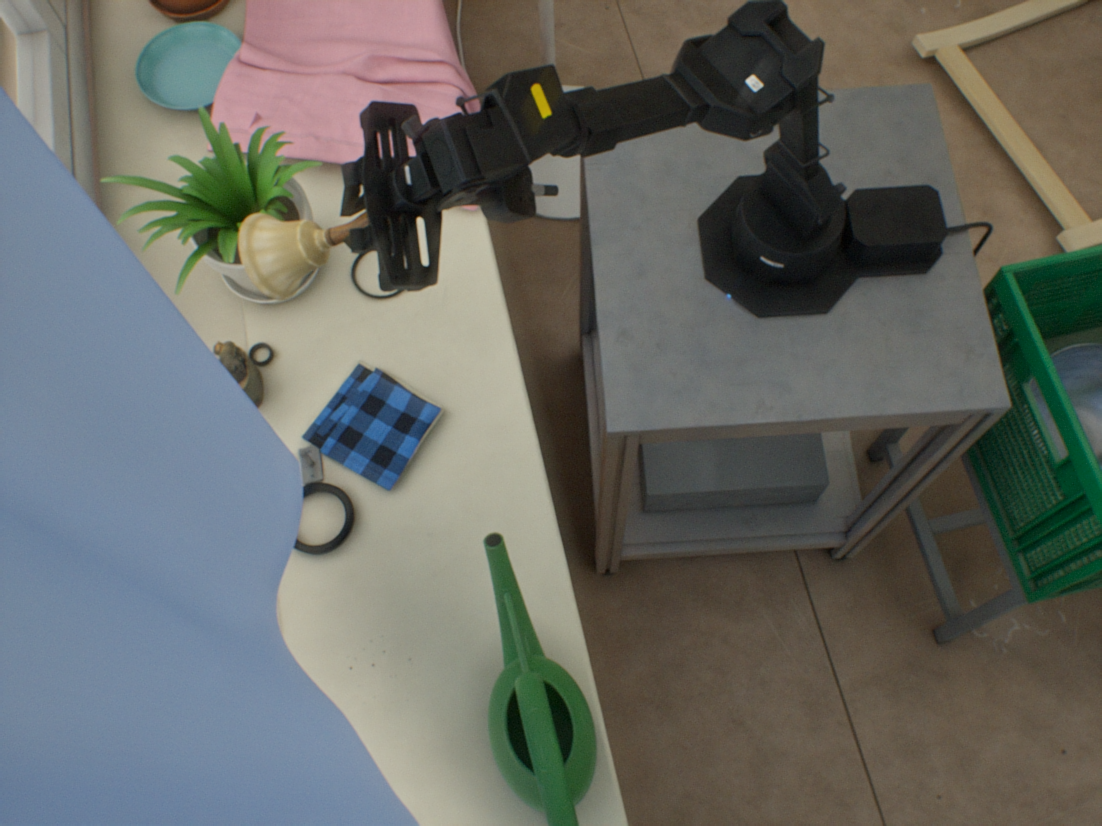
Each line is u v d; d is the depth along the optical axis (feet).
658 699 5.910
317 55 4.469
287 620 3.564
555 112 2.439
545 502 3.709
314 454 3.787
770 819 5.653
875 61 7.634
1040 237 7.030
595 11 7.871
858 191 4.068
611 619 6.091
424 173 2.430
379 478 3.723
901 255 4.058
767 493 5.623
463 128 2.303
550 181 7.181
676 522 5.804
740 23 2.847
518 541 3.656
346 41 4.496
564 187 7.166
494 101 2.464
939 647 5.990
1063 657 5.955
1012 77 7.553
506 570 3.195
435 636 3.533
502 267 7.024
